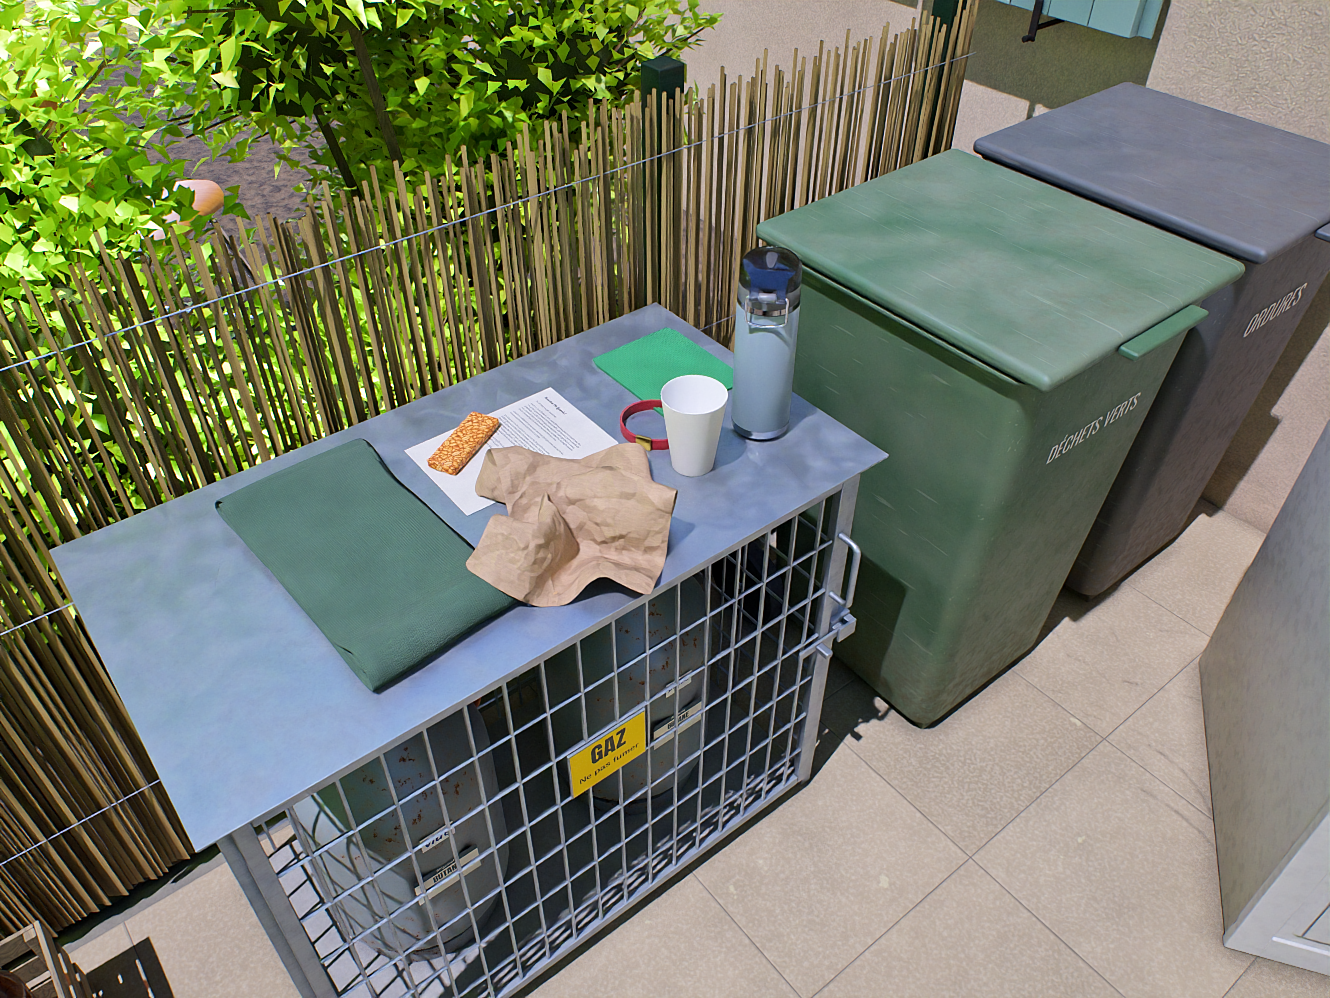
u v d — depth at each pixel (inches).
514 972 63.15
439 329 59.07
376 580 46.64
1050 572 73.63
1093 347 53.20
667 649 60.96
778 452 54.33
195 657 43.96
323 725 41.29
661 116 61.88
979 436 57.42
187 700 42.25
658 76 60.29
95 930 67.21
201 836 37.61
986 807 73.15
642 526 47.43
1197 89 82.85
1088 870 69.52
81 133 165.40
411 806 53.17
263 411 54.86
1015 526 63.09
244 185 150.59
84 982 61.76
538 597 46.01
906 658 73.68
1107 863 69.90
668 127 61.73
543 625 45.26
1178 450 76.47
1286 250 62.65
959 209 65.14
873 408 63.70
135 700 42.26
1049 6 85.72
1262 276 65.50
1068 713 79.27
